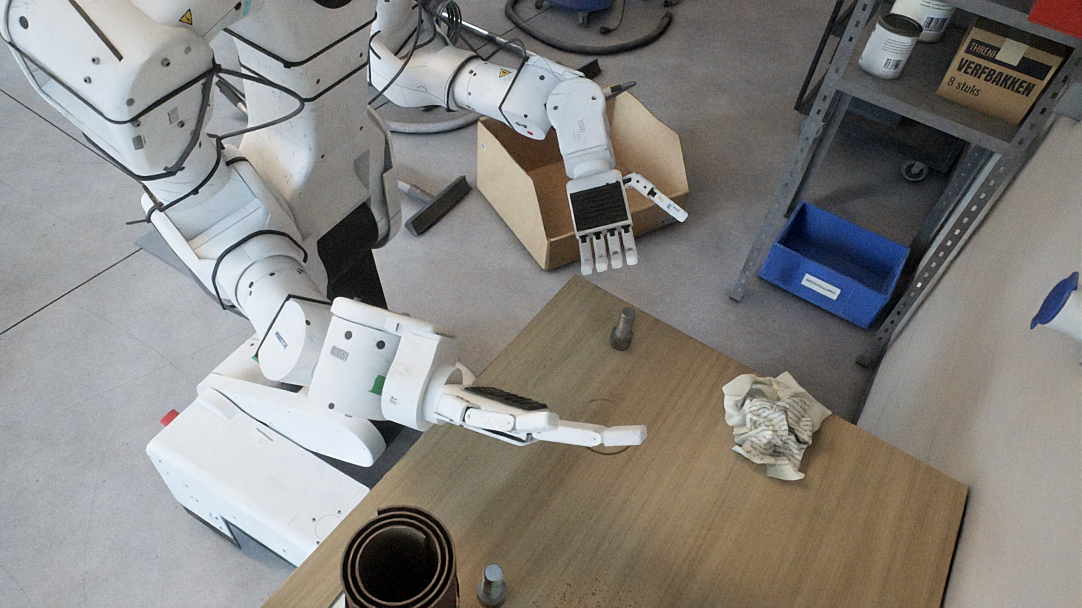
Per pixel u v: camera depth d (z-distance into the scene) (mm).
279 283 687
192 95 595
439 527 553
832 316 2283
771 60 3489
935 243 2281
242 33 709
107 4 528
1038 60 1495
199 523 1612
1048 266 1017
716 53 3480
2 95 2681
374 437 1221
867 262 2412
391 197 1015
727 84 3274
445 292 2189
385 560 577
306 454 1353
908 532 796
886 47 1638
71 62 526
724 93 3213
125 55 521
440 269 2256
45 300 2013
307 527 1254
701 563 748
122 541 1564
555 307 984
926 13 1803
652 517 779
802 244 2496
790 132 3037
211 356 1937
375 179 981
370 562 555
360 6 748
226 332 1999
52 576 1496
